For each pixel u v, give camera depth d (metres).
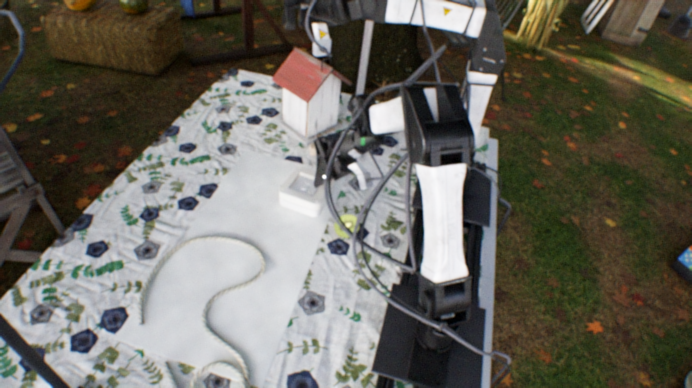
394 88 0.664
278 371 0.746
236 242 0.934
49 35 2.821
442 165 0.648
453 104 0.653
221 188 1.057
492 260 0.983
